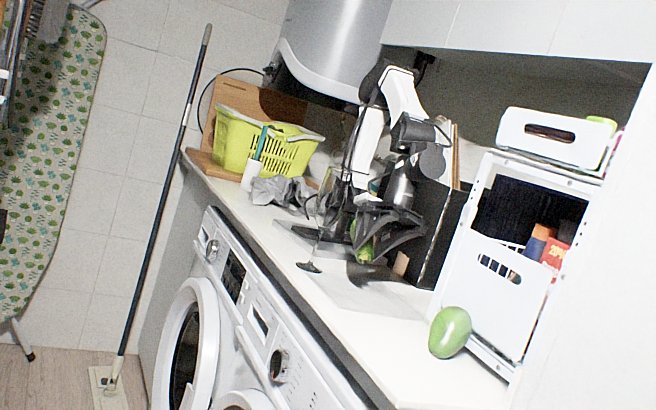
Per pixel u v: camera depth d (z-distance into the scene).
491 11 1.356
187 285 1.756
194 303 1.789
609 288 0.783
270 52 2.484
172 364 1.849
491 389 0.937
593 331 0.790
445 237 1.367
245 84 2.444
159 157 2.434
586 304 0.807
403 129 1.195
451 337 0.982
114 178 2.393
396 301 1.226
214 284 1.648
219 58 2.416
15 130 2.110
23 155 2.134
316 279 1.204
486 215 1.332
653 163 0.766
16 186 2.145
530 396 0.857
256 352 1.294
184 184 2.473
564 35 1.147
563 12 1.166
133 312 2.272
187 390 1.535
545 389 0.837
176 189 2.494
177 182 2.487
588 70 1.325
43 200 2.187
